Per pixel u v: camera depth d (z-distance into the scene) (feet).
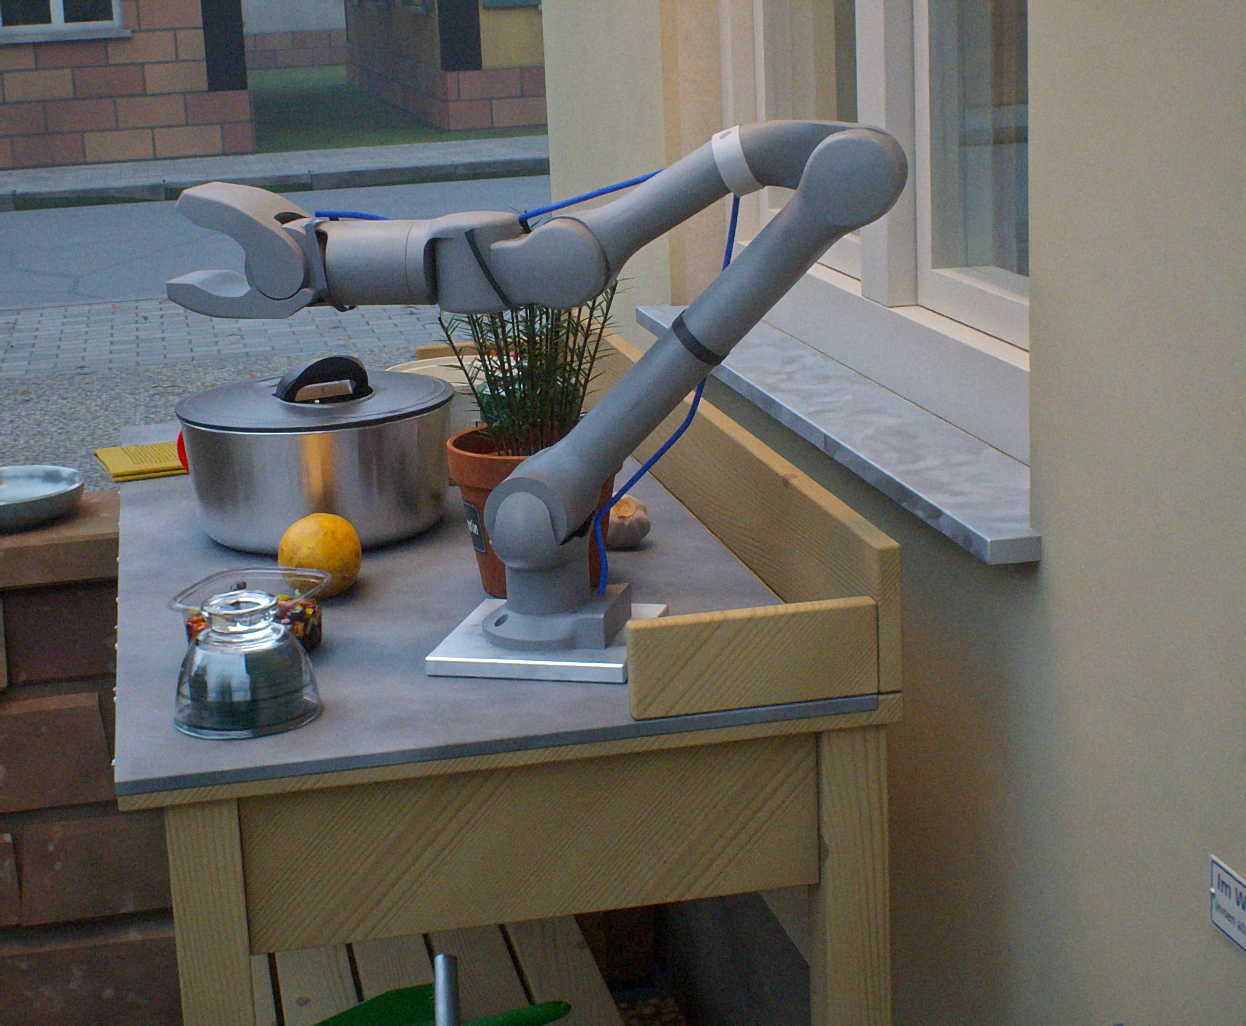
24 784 9.188
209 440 6.617
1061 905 5.248
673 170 5.282
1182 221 4.323
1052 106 4.892
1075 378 4.898
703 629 5.097
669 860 5.273
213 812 4.998
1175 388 4.416
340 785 5.009
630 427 5.422
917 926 6.338
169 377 25.579
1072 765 5.107
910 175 6.758
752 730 5.171
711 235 8.681
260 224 5.491
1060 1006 5.310
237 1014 5.106
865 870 5.335
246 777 4.958
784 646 5.143
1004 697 5.498
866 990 5.401
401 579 6.381
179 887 5.018
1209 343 4.256
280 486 6.547
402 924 5.177
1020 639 5.358
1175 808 4.586
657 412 5.411
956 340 6.263
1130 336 4.601
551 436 6.110
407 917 5.176
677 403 5.425
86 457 21.558
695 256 8.685
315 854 5.102
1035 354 5.111
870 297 6.987
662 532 6.750
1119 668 4.801
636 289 9.314
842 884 5.331
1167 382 4.449
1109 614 4.828
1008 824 5.548
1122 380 4.658
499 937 8.853
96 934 9.373
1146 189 4.467
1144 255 4.502
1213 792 4.407
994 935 5.717
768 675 5.150
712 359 5.343
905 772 6.323
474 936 8.874
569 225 5.313
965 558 5.685
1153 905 4.735
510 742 5.060
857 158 5.075
